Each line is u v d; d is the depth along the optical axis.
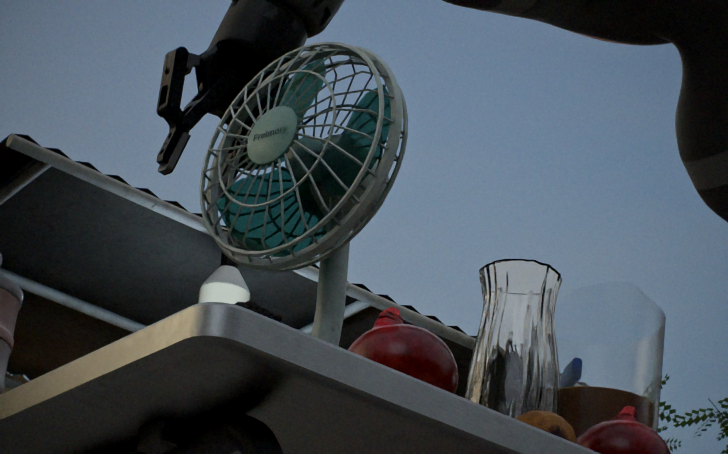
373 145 1.124
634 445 1.169
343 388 0.948
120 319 3.778
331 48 1.204
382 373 0.967
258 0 1.410
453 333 3.737
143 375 0.959
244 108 1.254
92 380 0.983
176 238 3.479
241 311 0.913
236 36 1.400
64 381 1.013
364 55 1.171
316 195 1.200
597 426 1.193
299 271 3.502
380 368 0.968
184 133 1.385
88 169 3.213
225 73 1.402
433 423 0.986
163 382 0.966
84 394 0.999
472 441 1.005
